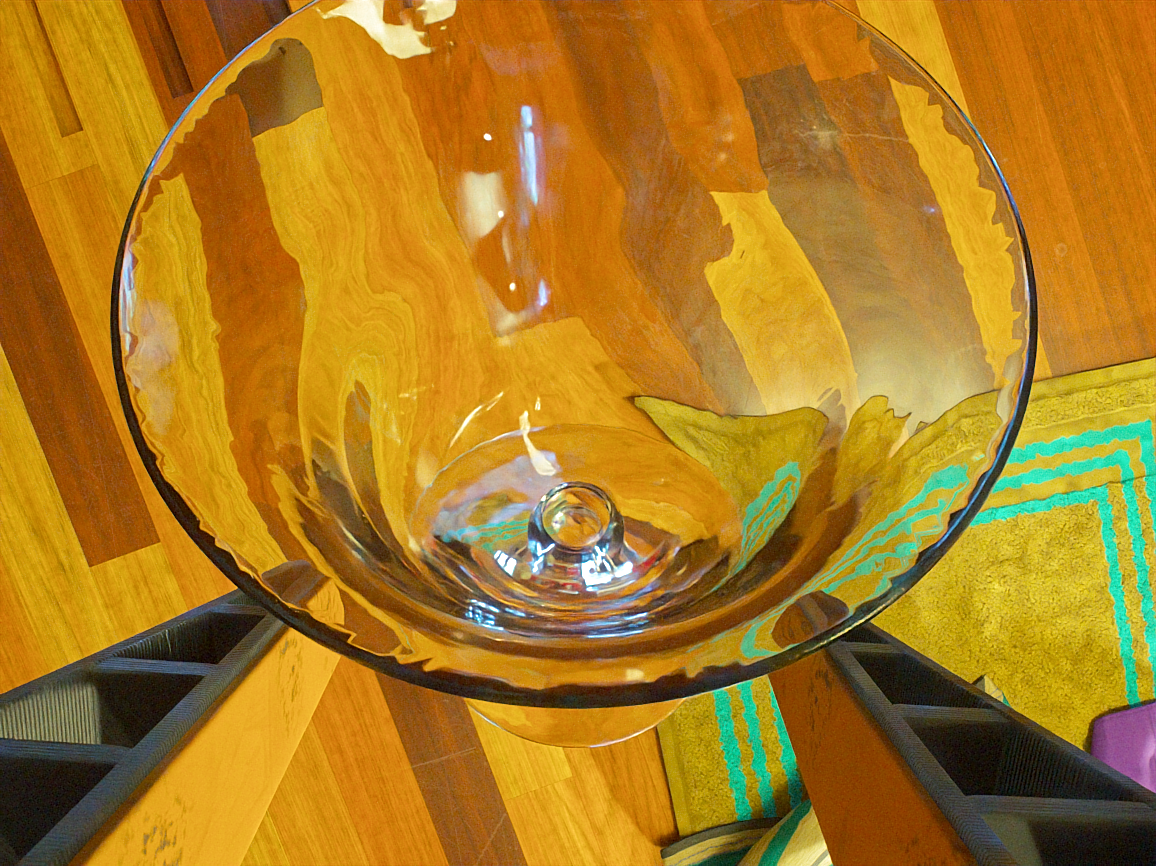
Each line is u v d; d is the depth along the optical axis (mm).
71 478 478
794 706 102
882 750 74
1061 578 505
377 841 498
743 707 500
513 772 499
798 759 99
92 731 78
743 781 502
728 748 500
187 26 467
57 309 472
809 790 94
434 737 496
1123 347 503
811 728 95
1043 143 494
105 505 479
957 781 80
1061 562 504
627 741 502
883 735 76
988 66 490
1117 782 68
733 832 501
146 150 470
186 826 67
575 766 501
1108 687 510
